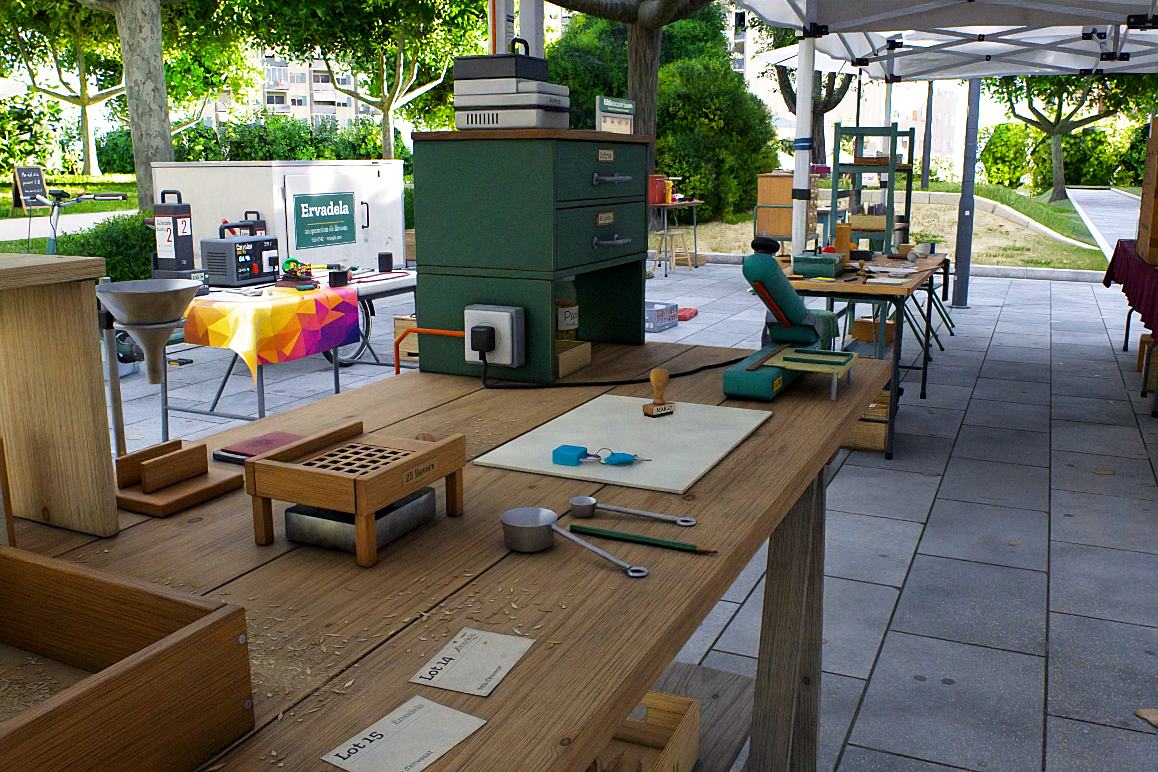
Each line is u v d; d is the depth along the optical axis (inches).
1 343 38.42
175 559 36.11
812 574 63.85
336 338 153.03
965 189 335.18
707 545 37.71
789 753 59.72
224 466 47.31
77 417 37.30
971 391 216.72
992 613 109.13
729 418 55.67
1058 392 215.84
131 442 175.89
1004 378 229.94
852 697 92.07
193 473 43.48
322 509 40.00
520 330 64.23
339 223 228.86
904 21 187.75
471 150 64.02
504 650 29.50
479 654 29.25
